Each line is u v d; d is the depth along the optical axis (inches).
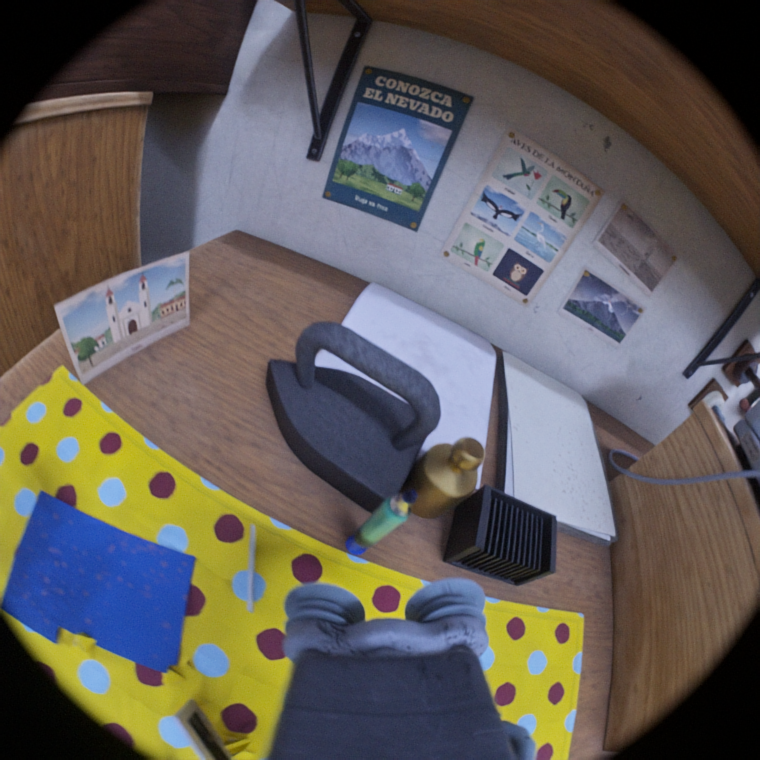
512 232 16.03
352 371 14.07
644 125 7.70
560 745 4.34
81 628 3.73
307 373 10.21
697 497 7.90
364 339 8.88
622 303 15.93
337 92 13.07
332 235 19.45
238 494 8.69
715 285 12.22
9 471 5.03
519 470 12.26
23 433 6.06
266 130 15.57
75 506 5.89
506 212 15.43
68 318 6.75
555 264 16.25
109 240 12.48
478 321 20.34
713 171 6.17
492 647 7.30
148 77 8.09
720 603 4.36
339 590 3.93
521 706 5.68
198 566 6.67
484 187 14.94
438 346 16.30
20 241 6.76
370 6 7.91
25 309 8.51
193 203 20.08
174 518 7.29
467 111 12.42
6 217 5.45
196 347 11.94
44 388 7.46
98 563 5.21
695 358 15.61
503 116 12.09
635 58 3.93
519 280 17.65
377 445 10.06
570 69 7.30
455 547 9.05
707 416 8.91
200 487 8.29
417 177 15.66
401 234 18.25
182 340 11.89
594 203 13.19
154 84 8.76
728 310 12.50
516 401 15.62
